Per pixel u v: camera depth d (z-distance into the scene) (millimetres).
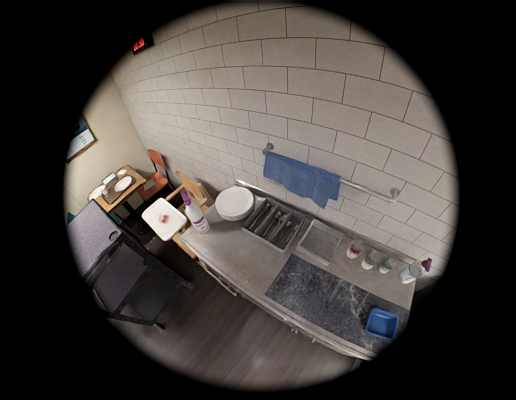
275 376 1019
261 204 1059
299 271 815
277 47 498
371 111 476
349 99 495
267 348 1192
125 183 1671
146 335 1238
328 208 898
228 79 710
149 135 1768
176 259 1827
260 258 882
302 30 414
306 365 1059
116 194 1569
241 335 1281
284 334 1266
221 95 801
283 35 456
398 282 694
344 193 770
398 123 442
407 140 454
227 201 1104
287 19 408
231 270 846
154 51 811
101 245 794
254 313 1415
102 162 1741
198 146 1266
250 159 1014
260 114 755
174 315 1401
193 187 1408
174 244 1963
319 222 934
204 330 1313
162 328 1241
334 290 729
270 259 874
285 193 1033
